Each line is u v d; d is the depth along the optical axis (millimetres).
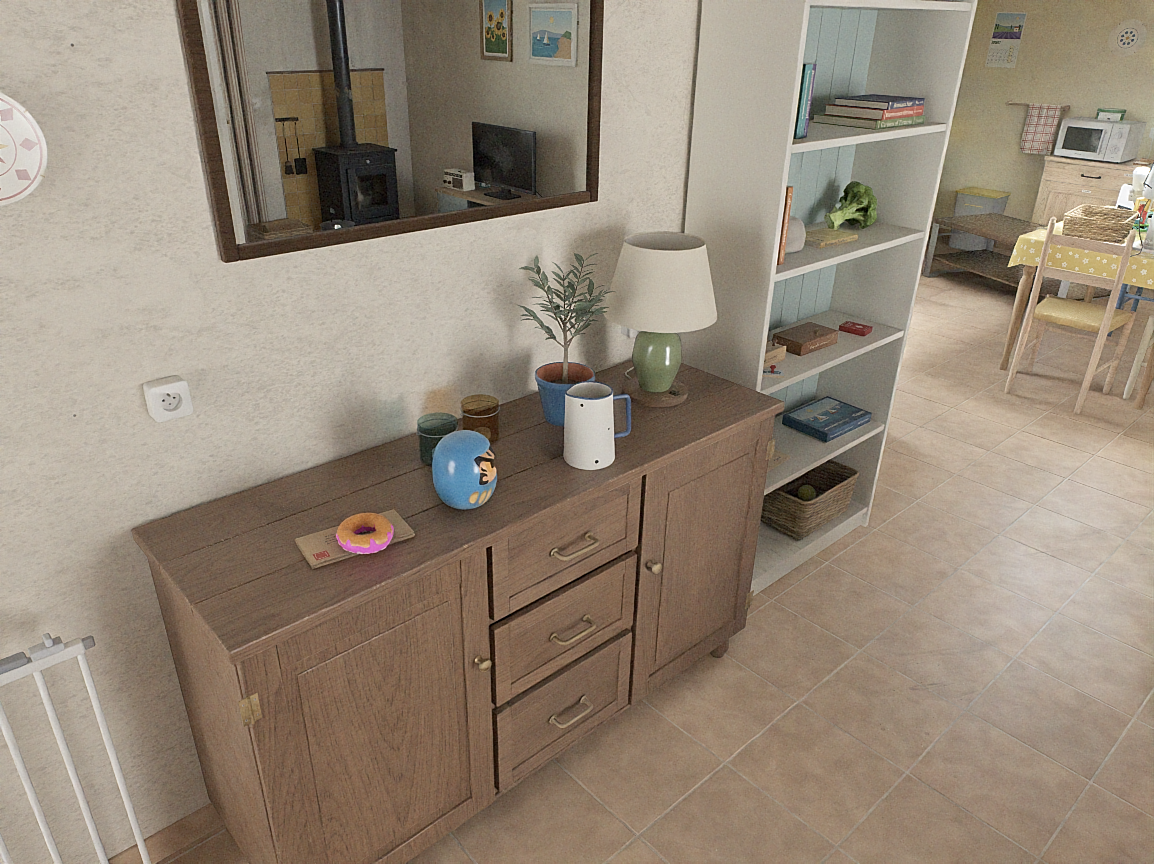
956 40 2495
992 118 7006
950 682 2492
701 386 2265
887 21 2627
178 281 1518
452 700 1728
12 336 1372
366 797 1654
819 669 2532
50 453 1473
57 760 1681
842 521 3111
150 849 1897
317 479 1782
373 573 1489
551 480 1796
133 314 1486
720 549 2262
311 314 1717
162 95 1397
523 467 1845
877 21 2650
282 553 1538
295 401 1761
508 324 2085
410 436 1969
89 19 1294
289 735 1459
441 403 2028
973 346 5068
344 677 1504
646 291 1973
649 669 2236
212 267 1550
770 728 2319
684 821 2046
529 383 2205
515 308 2082
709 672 2512
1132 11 6103
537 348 2180
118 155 1384
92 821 1608
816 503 2941
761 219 2185
